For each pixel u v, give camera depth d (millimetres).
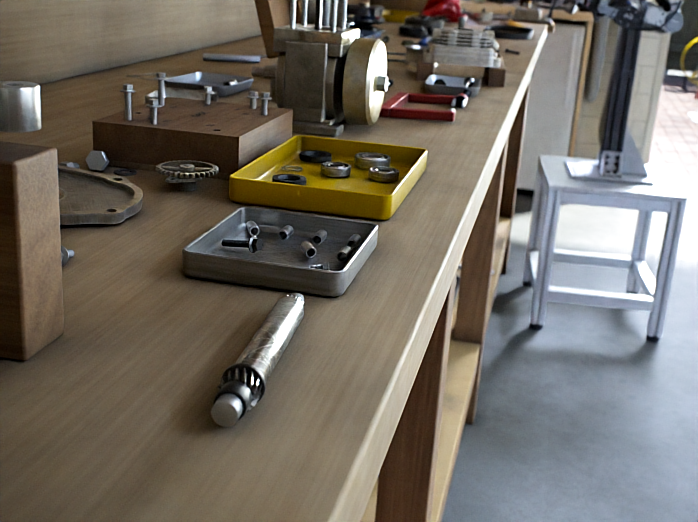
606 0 2538
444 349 1149
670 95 8643
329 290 551
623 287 3343
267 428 401
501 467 2102
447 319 1135
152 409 411
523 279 3291
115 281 559
